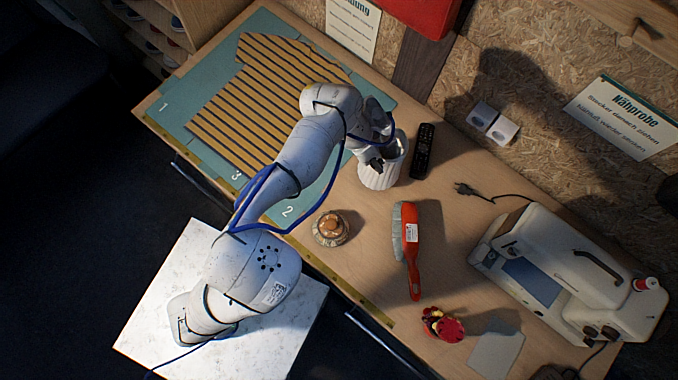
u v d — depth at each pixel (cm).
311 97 66.5
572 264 91.6
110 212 210.6
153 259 203.9
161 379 187.1
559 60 87.9
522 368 111.0
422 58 117.1
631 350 169.9
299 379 188.9
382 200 124.7
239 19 143.8
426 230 122.2
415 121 133.3
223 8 139.0
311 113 67.4
